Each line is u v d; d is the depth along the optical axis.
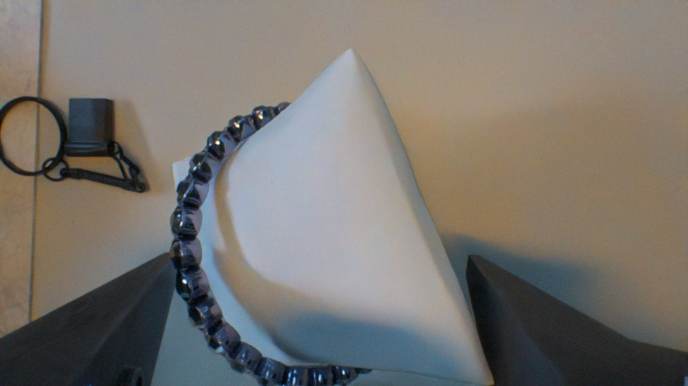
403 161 0.115
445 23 0.162
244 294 0.131
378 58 0.165
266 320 0.129
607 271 0.163
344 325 0.116
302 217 0.113
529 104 0.162
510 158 0.164
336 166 0.109
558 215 0.164
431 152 0.166
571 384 0.080
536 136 0.162
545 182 0.163
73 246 0.181
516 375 0.099
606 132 0.160
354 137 0.109
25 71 0.175
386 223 0.110
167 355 0.181
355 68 0.108
